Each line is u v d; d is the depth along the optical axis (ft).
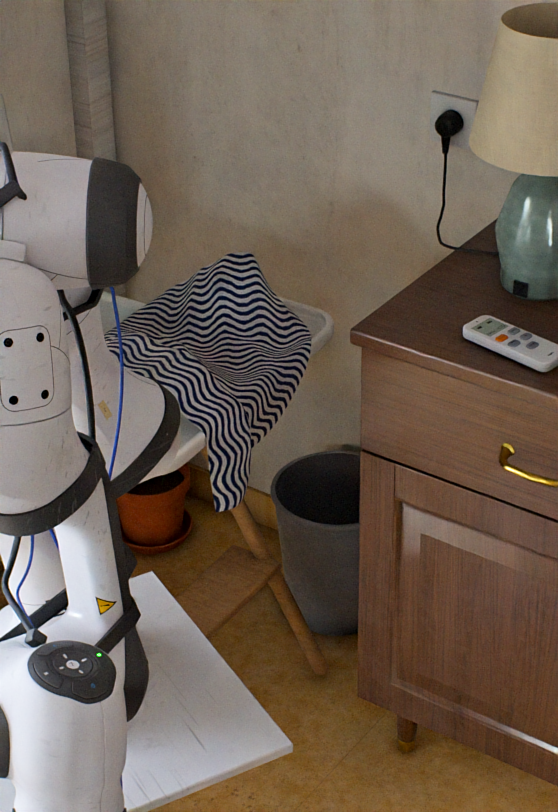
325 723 9.112
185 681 5.792
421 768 8.804
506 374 7.099
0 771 4.171
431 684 8.302
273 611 9.953
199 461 10.843
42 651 4.114
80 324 4.655
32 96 9.297
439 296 7.710
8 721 4.126
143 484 10.410
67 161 4.151
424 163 8.686
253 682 9.408
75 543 4.357
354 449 9.954
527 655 7.796
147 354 7.417
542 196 7.397
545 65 6.941
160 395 5.099
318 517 10.015
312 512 9.982
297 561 9.496
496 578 7.686
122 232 4.094
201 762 5.448
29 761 4.065
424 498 7.718
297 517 9.277
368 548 8.094
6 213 4.054
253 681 9.416
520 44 6.969
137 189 4.151
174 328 7.946
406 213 8.907
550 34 7.411
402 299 7.689
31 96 9.290
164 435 5.058
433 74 8.397
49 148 9.557
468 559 7.736
